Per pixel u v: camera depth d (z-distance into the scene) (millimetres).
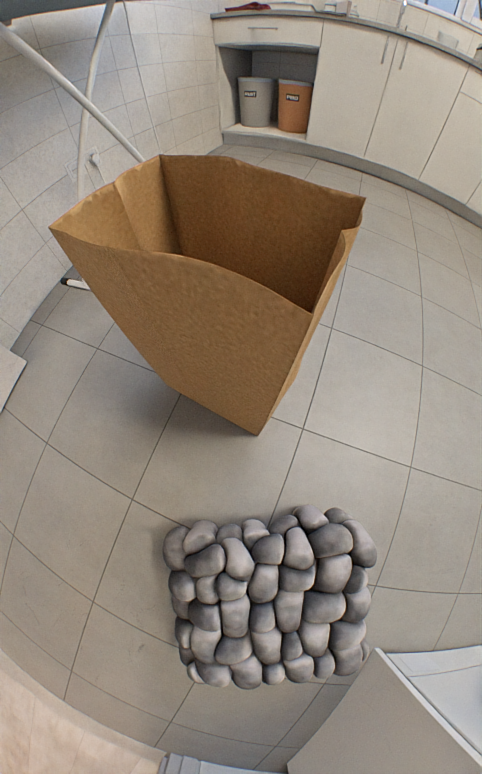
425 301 668
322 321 623
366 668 292
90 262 165
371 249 751
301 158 1089
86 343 598
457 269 753
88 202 171
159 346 276
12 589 340
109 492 463
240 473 485
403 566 400
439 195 949
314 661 237
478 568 370
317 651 229
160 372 446
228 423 524
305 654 242
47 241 577
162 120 683
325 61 503
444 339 615
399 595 373
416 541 419
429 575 383
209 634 253
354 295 661
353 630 247
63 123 363
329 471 486
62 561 394
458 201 907
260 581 278
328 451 501
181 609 300
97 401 538
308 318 112
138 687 277
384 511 450
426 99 480
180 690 285
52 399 538
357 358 584
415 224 856
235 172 198
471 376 570
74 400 538
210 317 172
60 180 493
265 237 251
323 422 525
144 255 130
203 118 881
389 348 597
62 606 348
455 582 366
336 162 1081
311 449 503
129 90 449
